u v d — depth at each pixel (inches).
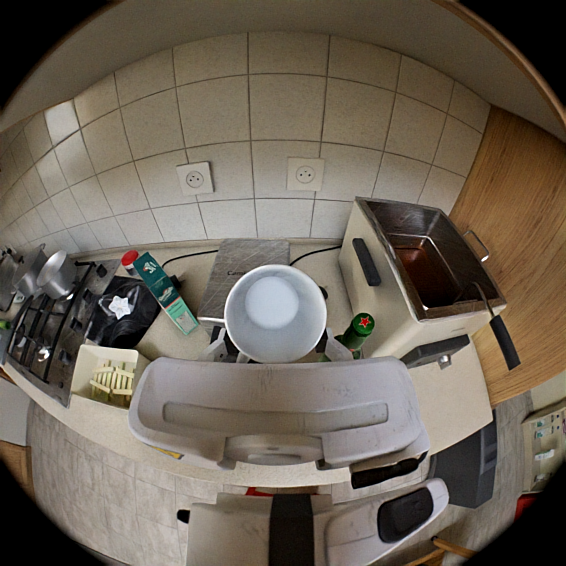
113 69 5.99
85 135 10.25
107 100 8.50
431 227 17.53
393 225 17.66
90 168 13.29
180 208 19.37
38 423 23.48
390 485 28.40
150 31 3.24
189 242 22.94
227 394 4.62
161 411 3.94
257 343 7.60
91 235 20.33
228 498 2.27
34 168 9.60
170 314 13.73
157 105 10.63
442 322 8.87
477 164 12.92
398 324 10.38
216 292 14.23
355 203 15.65
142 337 16.05
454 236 14.52
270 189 18.44
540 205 6.53
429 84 8.65
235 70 9.49
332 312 18.34
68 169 12.24
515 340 9.99
